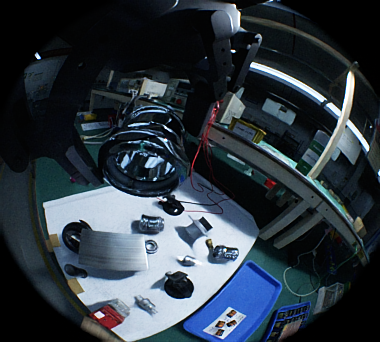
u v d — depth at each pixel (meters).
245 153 0.416
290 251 0.407
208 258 0.318
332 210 0.256
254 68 0.740
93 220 0.282
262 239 0.476
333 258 0.345
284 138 4.238
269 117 4.294
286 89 3.032
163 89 0.739
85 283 0.119
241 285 0.264
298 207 0.351
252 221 0.524
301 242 0.502
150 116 0.072
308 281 0.235
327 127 2.569
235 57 0.053
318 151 0.295
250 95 4.347
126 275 0.198
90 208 0.308
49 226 0.171
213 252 0.333
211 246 0.345
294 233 0.377
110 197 0.380
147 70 4.413
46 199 0.242
